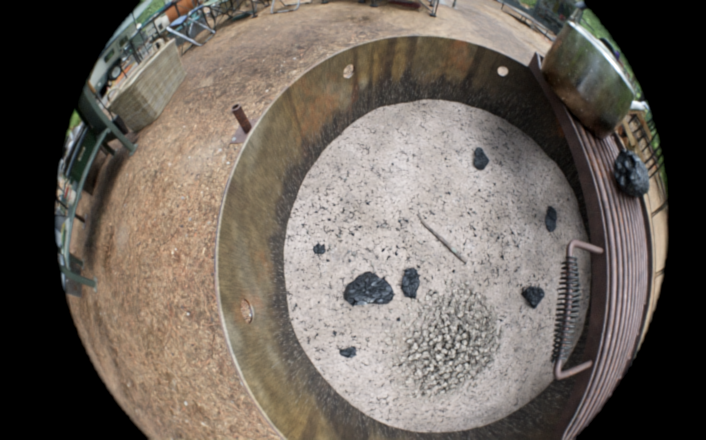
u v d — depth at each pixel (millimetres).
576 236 371
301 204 389
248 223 231
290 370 210
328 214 387
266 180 271
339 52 274
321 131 384
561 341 110
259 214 261
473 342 285
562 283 135
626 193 166
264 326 212
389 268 360
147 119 730
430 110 490
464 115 493
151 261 493
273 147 268
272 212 303
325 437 143
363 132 455
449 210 397
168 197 581
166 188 595
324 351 297
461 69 399
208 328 438
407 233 380
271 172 280
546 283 339
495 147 461
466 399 258
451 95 482
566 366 236
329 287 343
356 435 180
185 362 387
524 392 248
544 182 432
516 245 370
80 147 273
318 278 350
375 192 406
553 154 436
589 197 175
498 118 493
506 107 453
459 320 322
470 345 291
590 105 164
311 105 311
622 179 141
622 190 167
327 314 315
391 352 303
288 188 351
